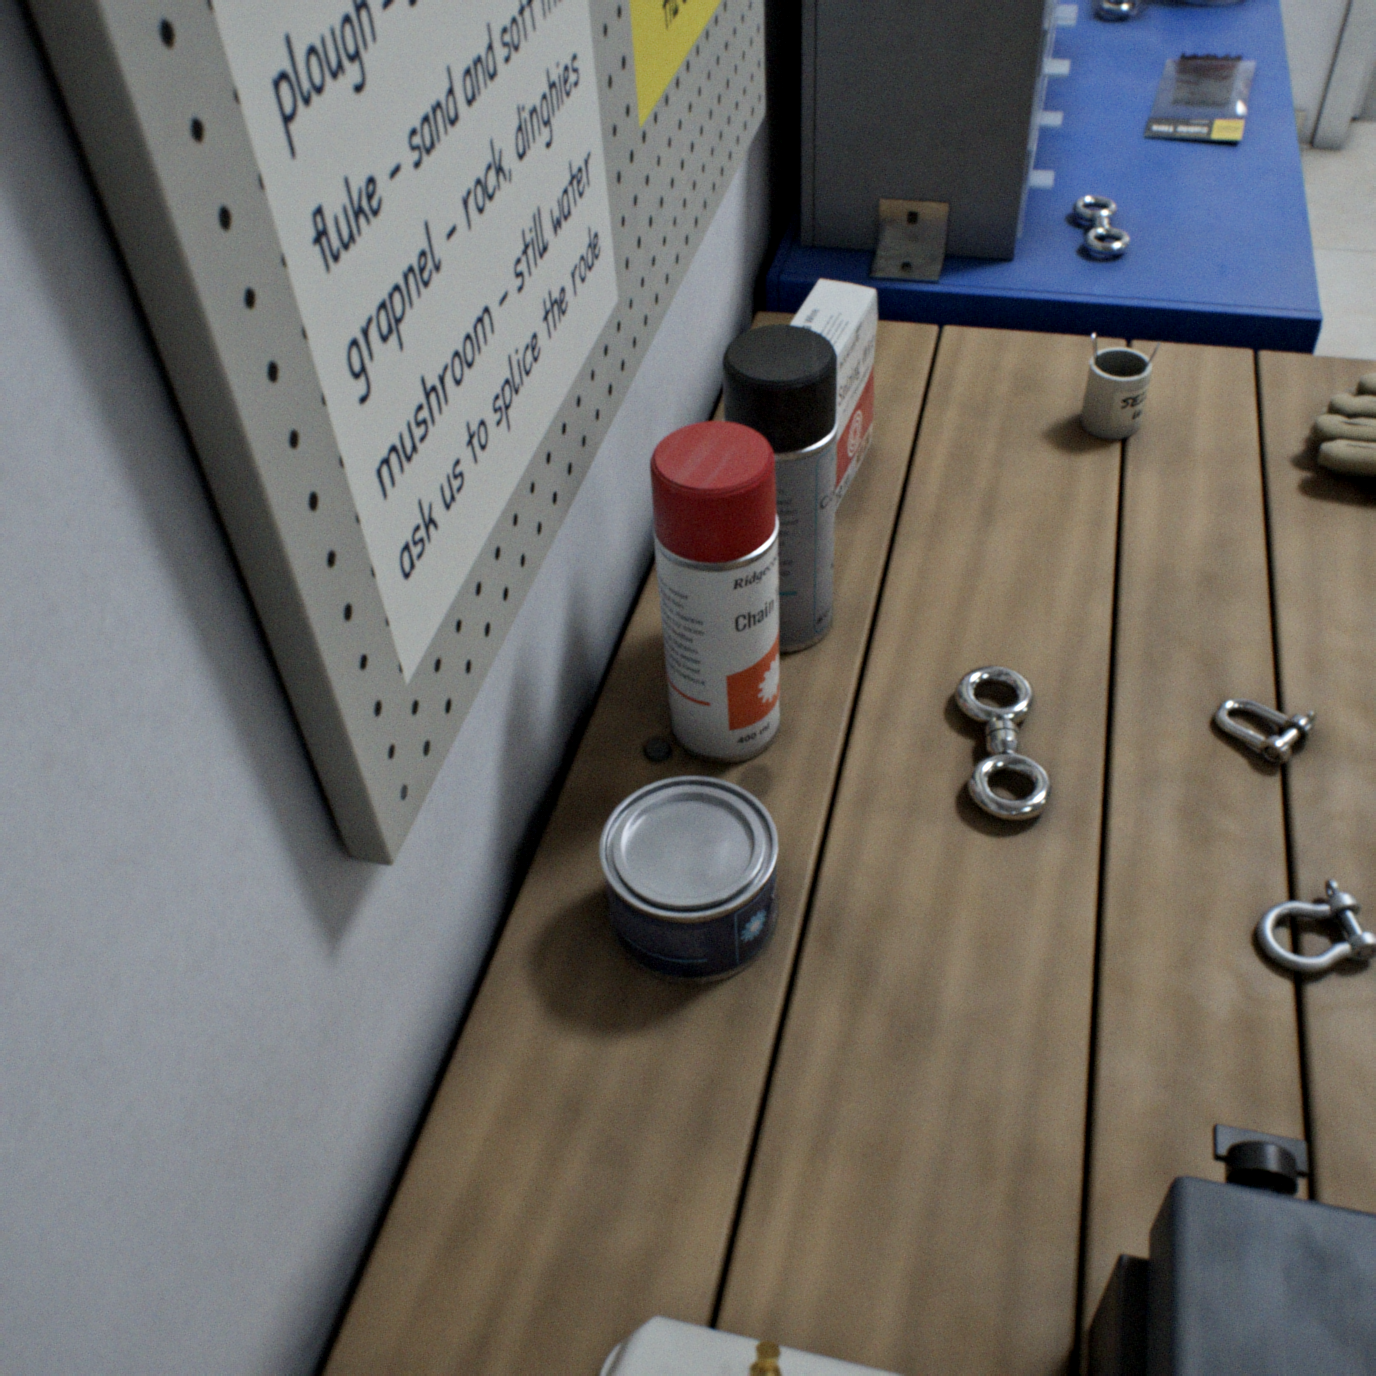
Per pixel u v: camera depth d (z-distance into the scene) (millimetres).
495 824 745
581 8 630
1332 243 2876
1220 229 1209
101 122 342
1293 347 1120
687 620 736
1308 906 705
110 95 336
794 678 860
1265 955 699
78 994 405
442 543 558
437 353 528
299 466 439
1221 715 805
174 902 448
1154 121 1366
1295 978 698
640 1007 699
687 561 705
